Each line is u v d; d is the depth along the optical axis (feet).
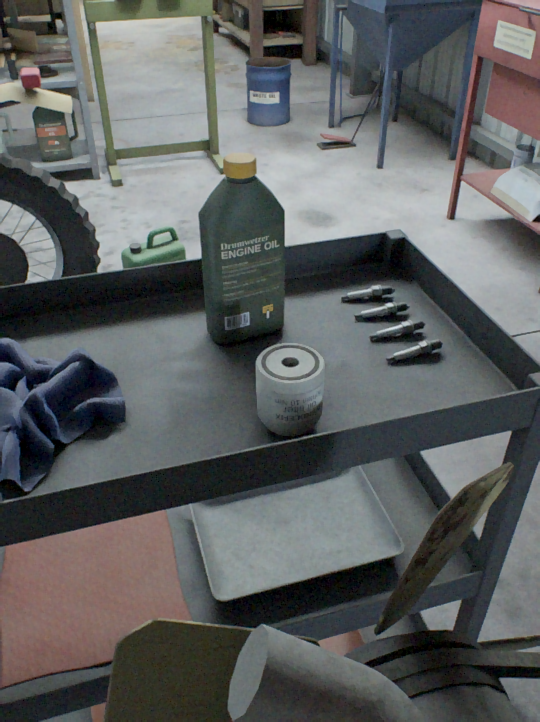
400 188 11.036
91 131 10.959
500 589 4.826
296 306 3.142
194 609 3.062
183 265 3.156
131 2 10.212
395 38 10.484
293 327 2.995
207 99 11.639
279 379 2.229
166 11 10.424
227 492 2.185
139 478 2.030
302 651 0.730
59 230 6.530
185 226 9.897
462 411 2.293
